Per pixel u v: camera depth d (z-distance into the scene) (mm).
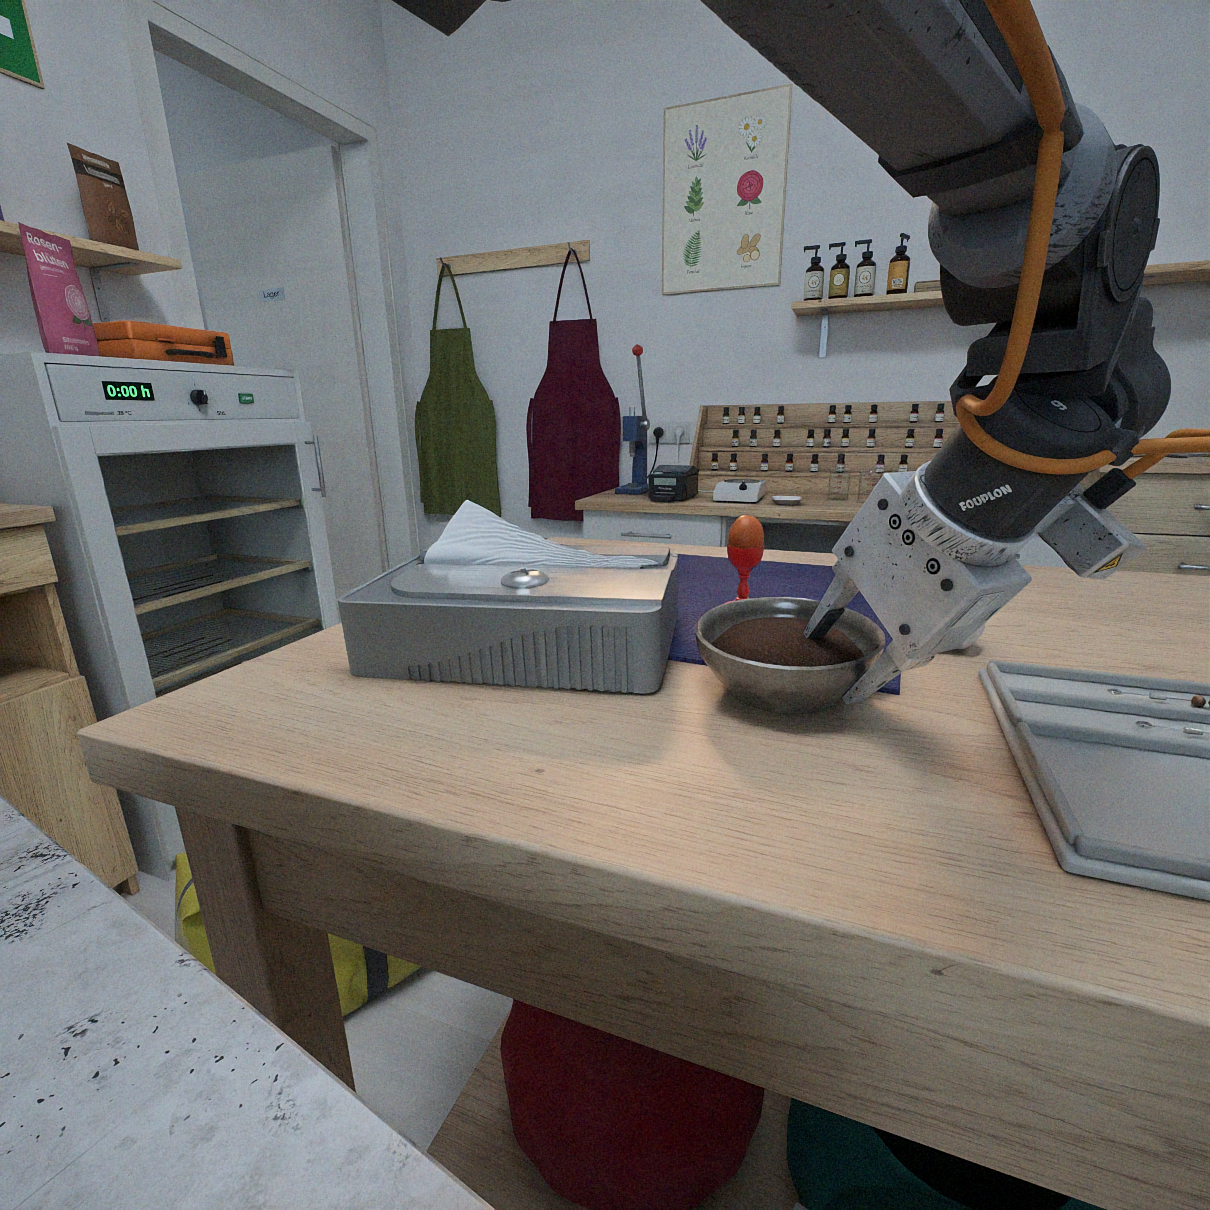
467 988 1217
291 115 2256
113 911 219
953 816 315
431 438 2889
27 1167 144
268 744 395
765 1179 735
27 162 1509
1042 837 299
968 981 236
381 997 1201
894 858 286
